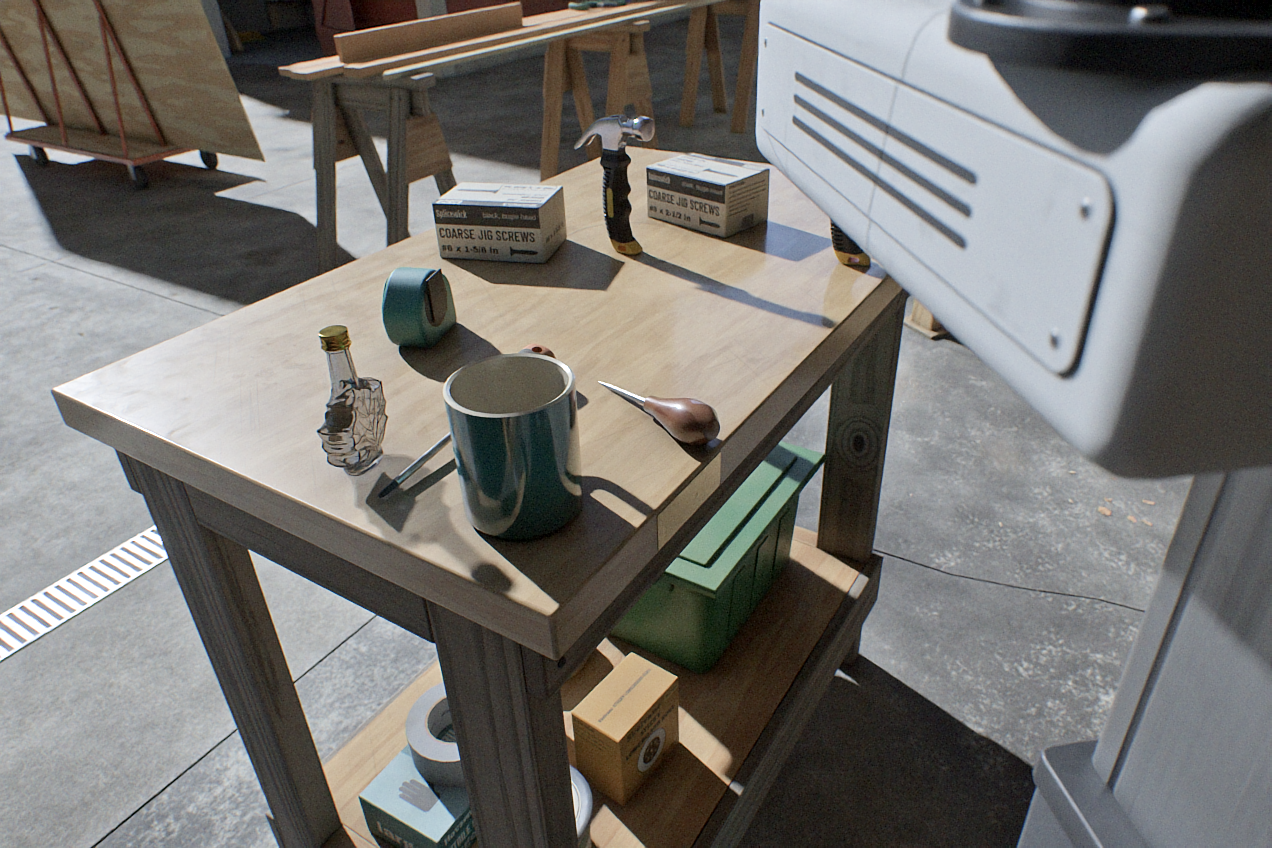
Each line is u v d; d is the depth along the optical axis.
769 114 0.369
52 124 4.947
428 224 3.799
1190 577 0.274
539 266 0.971
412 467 0.618
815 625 1.341
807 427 2.280
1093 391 0.175
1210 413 0.166
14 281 3.377
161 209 4.120
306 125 5.567
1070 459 2.116
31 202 4.291
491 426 0.511
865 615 1.472
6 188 4.526
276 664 0.920
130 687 1.595
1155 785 0.300
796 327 0.816
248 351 0.811
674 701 1.115
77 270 3.457
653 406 0.669
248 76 7.229
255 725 0.968
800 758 1.418
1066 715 1.473
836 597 1.392
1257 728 0.253
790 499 1.278
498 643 0.605
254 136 3.992
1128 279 0.162
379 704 1.542
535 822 0.702
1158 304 0.158
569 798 0.719
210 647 0.930
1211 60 0.148
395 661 1.628
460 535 0.567
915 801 1.345
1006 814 1.322
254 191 4.326
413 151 2.929
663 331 0.818
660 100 5.862
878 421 1.317
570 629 0.523
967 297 0.219
